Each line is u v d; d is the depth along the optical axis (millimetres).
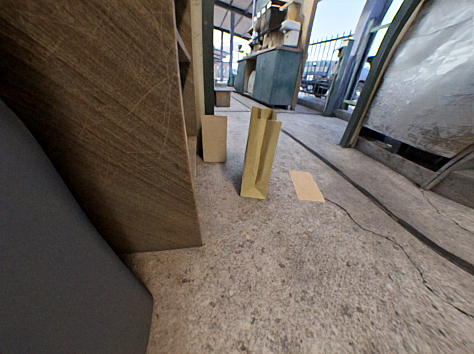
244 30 11323
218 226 467
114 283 162
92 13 117
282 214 519
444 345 246
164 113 189
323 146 1088
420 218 501
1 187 72
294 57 1868
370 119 914
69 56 130
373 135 1058
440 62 580
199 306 284
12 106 143
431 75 602
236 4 7558
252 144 454
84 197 236
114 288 160
